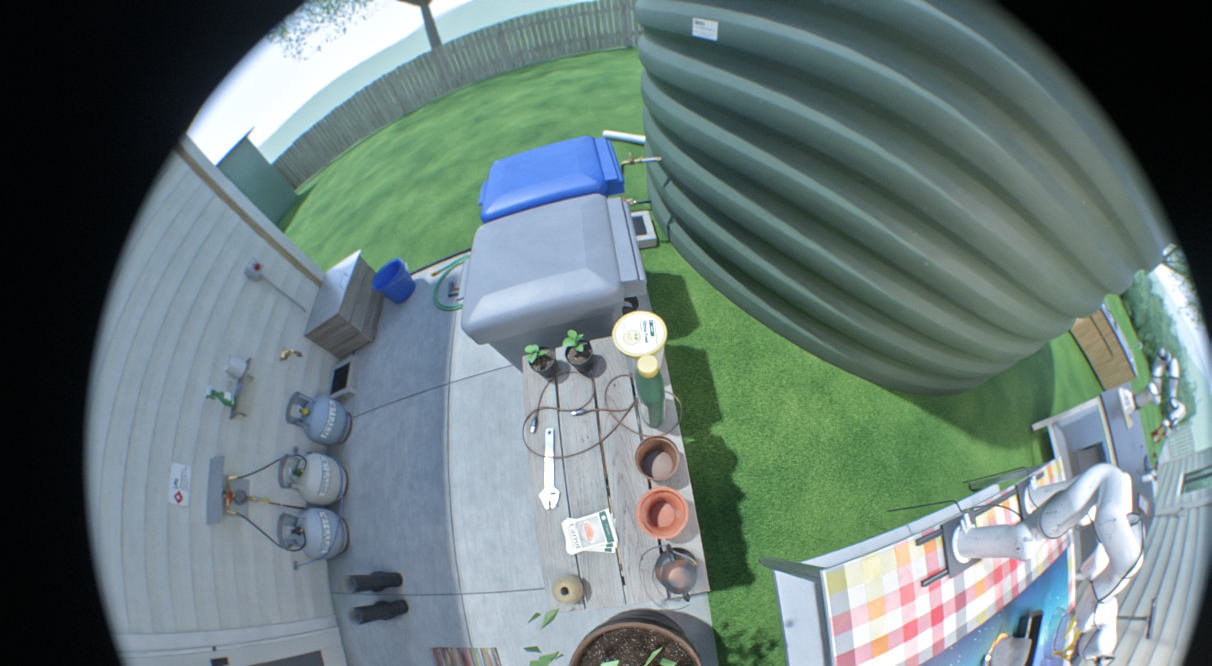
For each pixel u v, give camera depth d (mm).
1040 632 612
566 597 728
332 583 1502
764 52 486
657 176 1554
